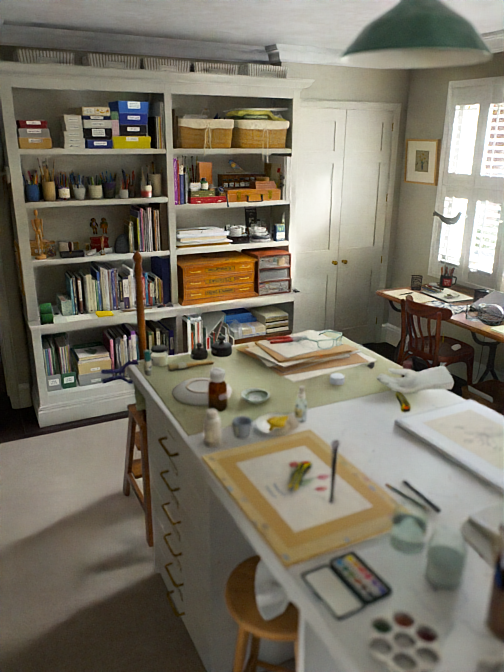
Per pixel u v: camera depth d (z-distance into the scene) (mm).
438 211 4440
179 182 3746
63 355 3722
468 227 4203
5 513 2837
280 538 1275
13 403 3912
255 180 4194
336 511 1369
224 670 1928
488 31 3387
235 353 2388
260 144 3931
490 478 1496
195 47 3870
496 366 4203
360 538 1281
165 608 2277
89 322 3627
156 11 2927
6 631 2165
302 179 4412
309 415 1865
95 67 3244
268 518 1341
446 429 1742
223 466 1550
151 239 3780
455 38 1193
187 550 1962
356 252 4852
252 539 1334
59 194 3467
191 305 3937
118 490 3029
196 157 3859
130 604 2295
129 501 2939
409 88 4600
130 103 3472
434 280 4647
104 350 3890
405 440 1717
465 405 1900
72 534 2693
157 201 3709
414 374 2078
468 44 1199
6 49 3441
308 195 4492
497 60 3838
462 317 3601
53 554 2564
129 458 2758
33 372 3811
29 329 3598
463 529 1329
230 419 1832
